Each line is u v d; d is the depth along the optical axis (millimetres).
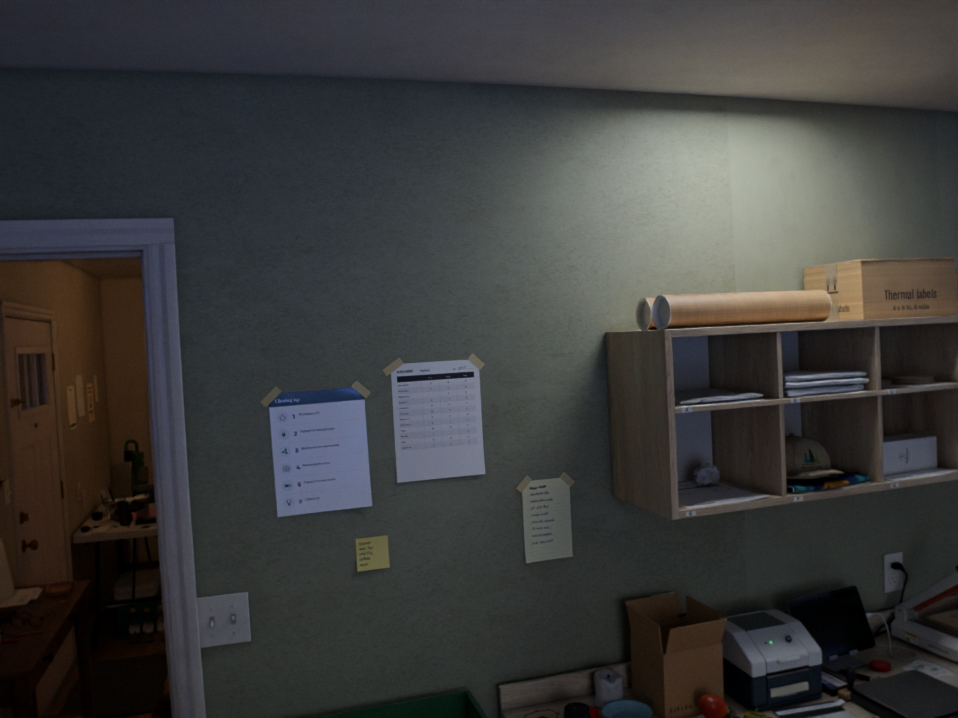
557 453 1972
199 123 1721
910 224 2288
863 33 1664
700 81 1965
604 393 2007
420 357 1869
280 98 1770
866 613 2116
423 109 1865
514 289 1935
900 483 1914
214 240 1733
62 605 3188
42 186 1631
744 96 2110
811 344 2113
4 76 1607
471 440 1907
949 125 2331
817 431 2108
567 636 1985
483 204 1910
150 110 1691
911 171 2288
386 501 1849
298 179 1784
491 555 1925
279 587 1780
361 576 1834
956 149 2339
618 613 2025
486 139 1911
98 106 1661
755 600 2145
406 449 1861
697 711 1821
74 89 1646
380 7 1435
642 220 2034
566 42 1659
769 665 1819
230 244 1743
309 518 1798
